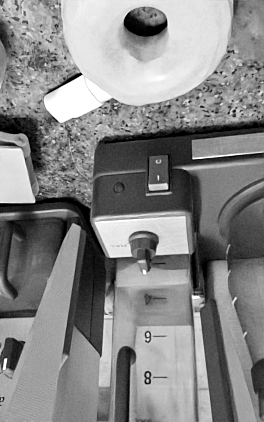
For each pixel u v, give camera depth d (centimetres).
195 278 52.2
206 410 68.5
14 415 7.0
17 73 31.4
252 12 26.8
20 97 33.4
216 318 11.5
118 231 35.0
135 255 35.7
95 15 22.8
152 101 28.0
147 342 37.3
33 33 28.6
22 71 31.2
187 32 23.7
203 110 33.8
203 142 34.3
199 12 22.5
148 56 26.3
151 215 32.9
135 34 28.3
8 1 26.8
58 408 36.9
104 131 36.2
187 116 34.4
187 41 24.2
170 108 33.7
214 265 47.3
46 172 41.5
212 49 24.5
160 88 26.9
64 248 9.9
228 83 31.5
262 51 29.2
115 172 34.9
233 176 34.4
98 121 35.3
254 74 30.8
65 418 37.8
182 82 26.3
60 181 42.7
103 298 54.0
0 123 35.9
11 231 41.2
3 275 39.4
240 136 33.9
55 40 28.9
